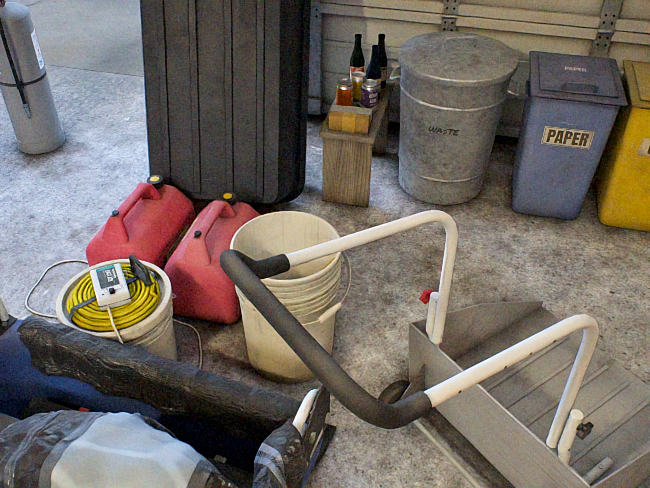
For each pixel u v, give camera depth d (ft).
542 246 8.169
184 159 7.844
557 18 8.799
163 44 7.375
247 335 6.352
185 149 7.800
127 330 5.747
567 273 7.791
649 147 7.654
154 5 7.263
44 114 9.427
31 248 8.050
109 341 5.575
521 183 8.390
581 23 8.766
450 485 5.687
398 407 2.974
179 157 7.841
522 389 6.453
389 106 9.319
